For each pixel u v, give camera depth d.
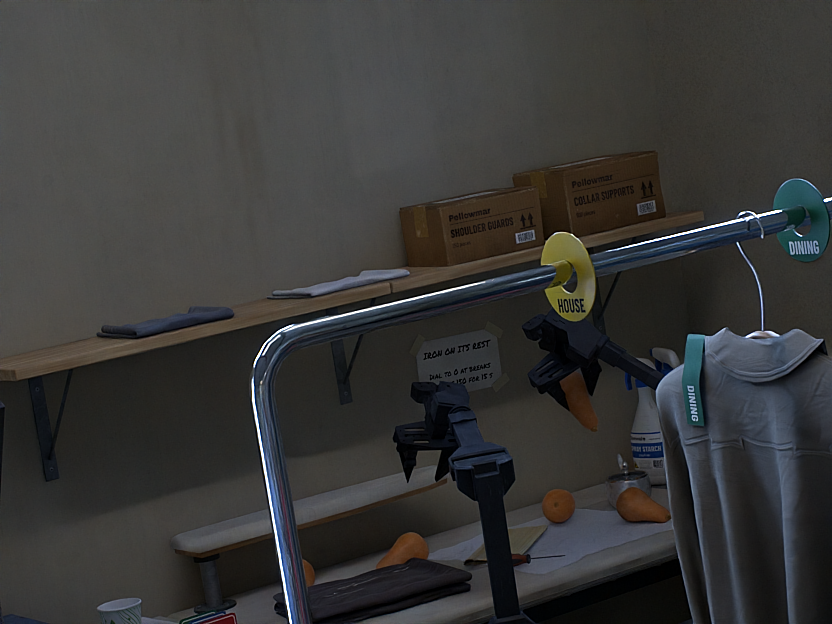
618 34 5.304
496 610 4.024
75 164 4.573
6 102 4.494
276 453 2.349
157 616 4.667
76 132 4.574
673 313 5.389
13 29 4.502
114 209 4.618
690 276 5.383
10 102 4.498
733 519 2.791
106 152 4.609
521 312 5.155
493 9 5.117
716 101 5.200
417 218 4.878
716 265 5.303
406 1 4.993
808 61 4.942
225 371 4.753
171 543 4.646
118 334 4.475
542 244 4.924
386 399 4.963
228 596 4.754
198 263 4.720
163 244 4.677
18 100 4.507
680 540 2.886
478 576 4.530
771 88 5.049
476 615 4.313
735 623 2.819
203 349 4.725
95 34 4.597
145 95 4.656
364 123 4.935
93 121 4.594
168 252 4.683
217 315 4.485
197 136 4.719
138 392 4.646
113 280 4.617
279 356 2.351
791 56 4.981
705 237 2.654
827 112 4.924
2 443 4.151
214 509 4.738
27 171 4.517
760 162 5.121
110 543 4.611
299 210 4.848
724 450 2.792
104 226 4.606
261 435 2.347
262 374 2.343
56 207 4.550
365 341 4.935
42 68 4.535
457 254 4.818
